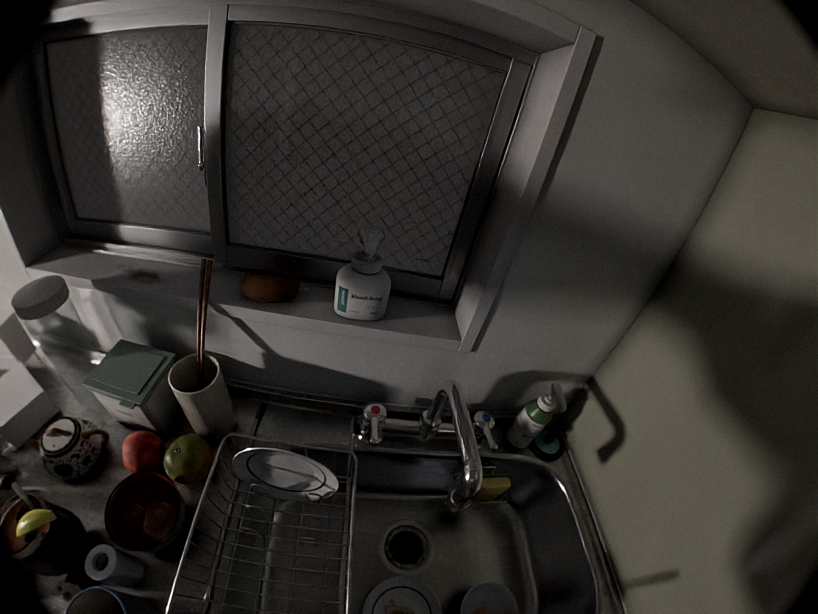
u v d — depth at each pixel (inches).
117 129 12.64
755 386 9.73
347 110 13.63
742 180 10.94
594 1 7.84
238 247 17.50
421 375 20.27
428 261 19.47
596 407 20.92
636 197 13.23
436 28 10.98
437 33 11.34
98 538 9.29
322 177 15.71
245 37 10.62
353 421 20.82
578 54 9.14
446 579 18.54
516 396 22.65
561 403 18.28
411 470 21.70
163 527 11.09
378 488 23.23
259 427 18.63
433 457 20.66
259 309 16.10
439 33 11.34
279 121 13.55
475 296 17.21
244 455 12.70
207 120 12.61
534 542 21.02
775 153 8.88
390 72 12.62
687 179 12.48
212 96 11.90
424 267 19.72
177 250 18.30
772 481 7.73
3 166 8.81
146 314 15.72
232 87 12.05
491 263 15.57
